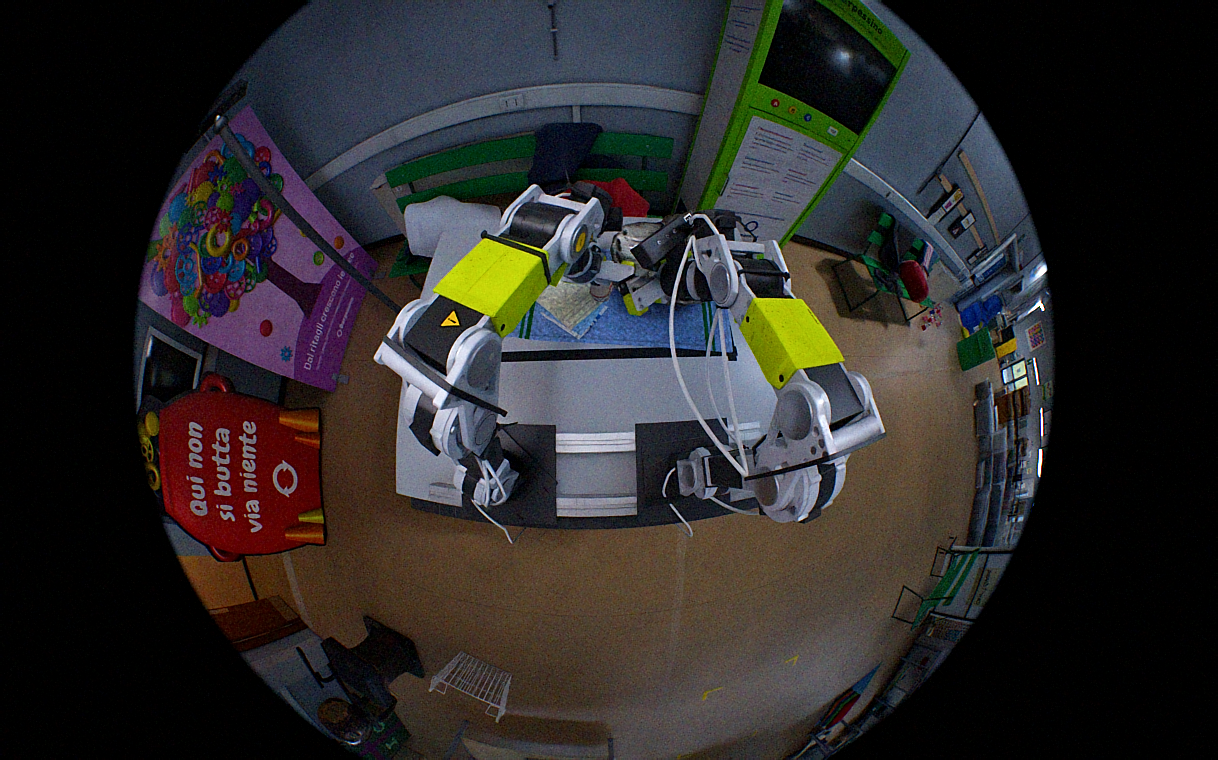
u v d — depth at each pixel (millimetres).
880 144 585
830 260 1751
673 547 1130
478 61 604
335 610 749
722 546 1117
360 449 1245
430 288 667
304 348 1044
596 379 589
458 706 570
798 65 318
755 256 271
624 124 1060
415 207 908
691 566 1089
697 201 1186
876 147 627
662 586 1056
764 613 928
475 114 876
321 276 1107
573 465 533
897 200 862
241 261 423
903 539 892
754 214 1188
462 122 940
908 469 1122
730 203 1125
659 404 572
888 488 1103
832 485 139
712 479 300
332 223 1070
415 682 615
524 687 757
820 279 1667
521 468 459
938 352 1496
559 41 570
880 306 1630
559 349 610
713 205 1152
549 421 561
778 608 926
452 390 146
